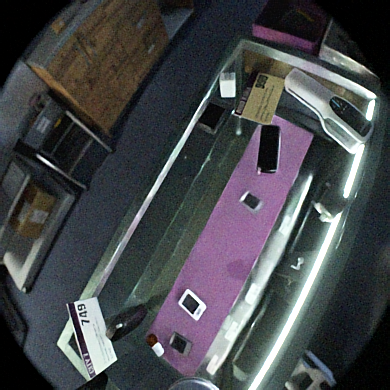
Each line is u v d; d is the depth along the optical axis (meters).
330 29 0.637
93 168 1.776
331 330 1.086
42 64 1.001
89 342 0.359
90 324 0.386
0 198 1.311
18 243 1.616
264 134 0.425
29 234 1.470
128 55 1.519
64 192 1.614
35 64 1.033
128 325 0.329
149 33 1.581
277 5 0.793
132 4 1.303
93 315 0.407
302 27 0.732
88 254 1.578
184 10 1.909
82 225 1.657
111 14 1.218
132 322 0.342
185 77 1.795
